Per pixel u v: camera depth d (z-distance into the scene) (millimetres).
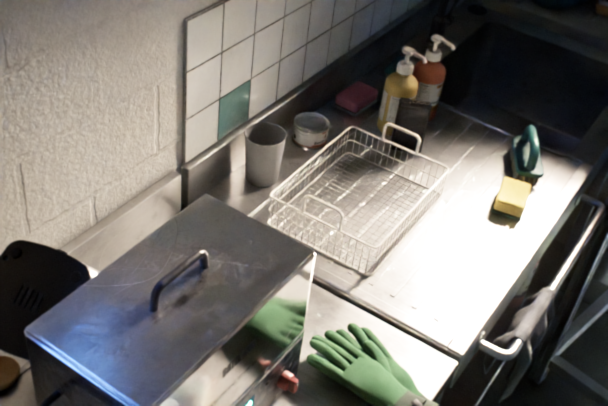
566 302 2279
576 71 2320
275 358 1178
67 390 980
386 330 1407
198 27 1402
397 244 1582
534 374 2480
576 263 2859
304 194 1682
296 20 1680
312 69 1839
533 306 1548
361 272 1515
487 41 2425
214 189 1656
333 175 1739
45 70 1149
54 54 1151
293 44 1714
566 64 2327
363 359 1308
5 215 1209
